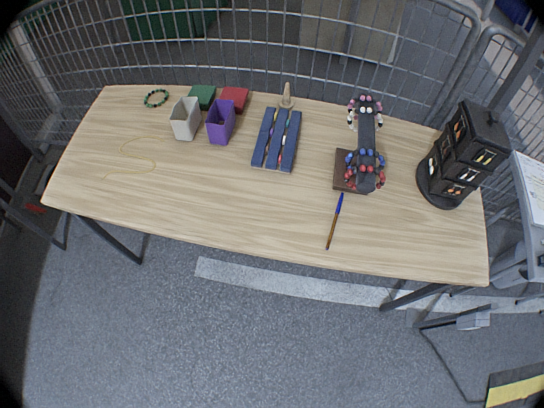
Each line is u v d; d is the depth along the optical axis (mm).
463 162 557
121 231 1437
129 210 676
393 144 788
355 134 796
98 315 1233
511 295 1314
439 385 1120
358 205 700
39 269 1301
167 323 1250
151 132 782
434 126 949
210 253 1409
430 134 817
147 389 1096
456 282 620
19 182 1523
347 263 638
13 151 1407
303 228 671
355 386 1146
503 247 1452
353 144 780
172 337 1223
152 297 1299
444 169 617
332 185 719
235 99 793
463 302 1312
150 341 1205
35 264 1311
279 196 704
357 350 1223
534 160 799
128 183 709
